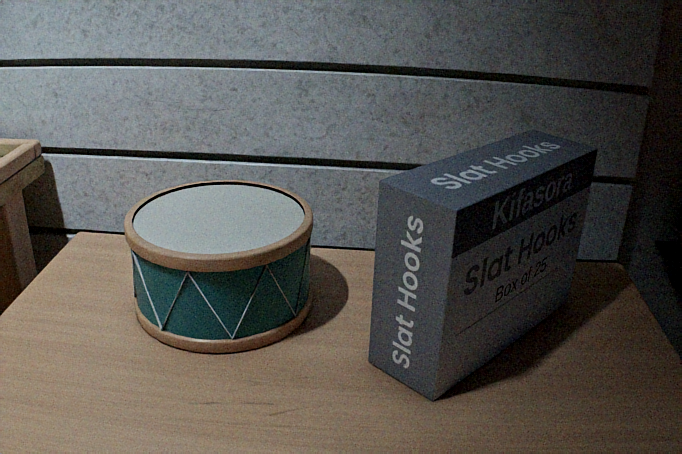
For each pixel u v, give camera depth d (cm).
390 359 46.4
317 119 63.9
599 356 49.6
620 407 43.8
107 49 61.8
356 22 59.8
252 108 63.7
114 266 59.9
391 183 41.9
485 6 58.6
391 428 41.8
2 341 47.4
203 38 61.0
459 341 44.1
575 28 58.8
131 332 50.2
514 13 58.6
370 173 65.9
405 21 59.6
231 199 55.5
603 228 67.1
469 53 60.5
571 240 53.2
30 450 37.0
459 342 44.1
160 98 63.7
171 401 43.0
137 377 45.1
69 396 42.3
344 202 67.4
